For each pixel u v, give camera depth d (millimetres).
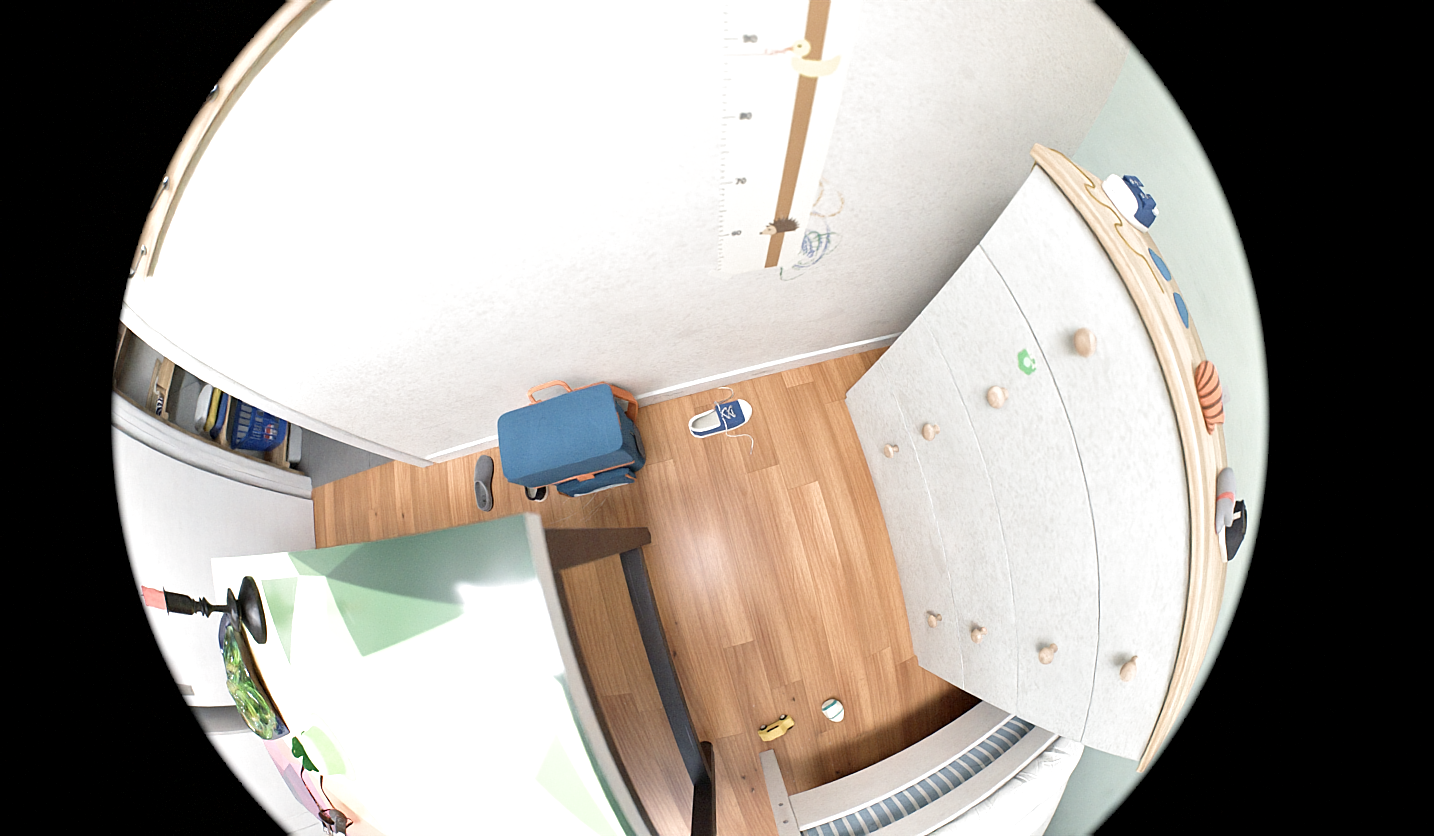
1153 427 138
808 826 369
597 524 957
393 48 101
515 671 224
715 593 889
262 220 142
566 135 279
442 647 228
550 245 421
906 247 592
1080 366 245
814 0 155
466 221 332
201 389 464
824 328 879
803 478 972
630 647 848
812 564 899
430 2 78
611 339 690
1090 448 243
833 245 560
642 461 936
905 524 760
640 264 511
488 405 791
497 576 250
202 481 335
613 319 628
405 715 198
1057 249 229
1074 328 241
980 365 436
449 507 980
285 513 784
